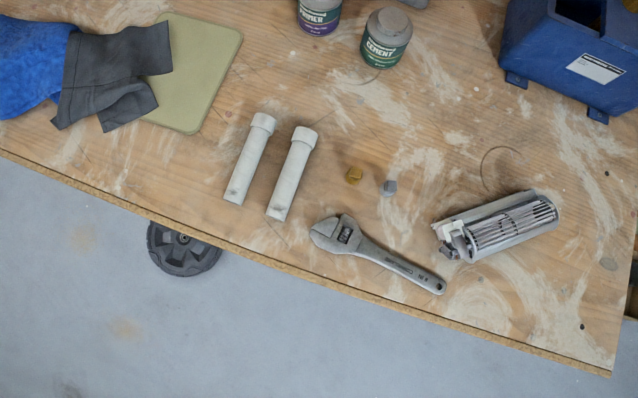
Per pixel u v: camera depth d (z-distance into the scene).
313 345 1.262
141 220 1.337
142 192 0.473
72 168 0.477
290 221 0.471
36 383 1.192
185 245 1.265
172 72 0.507
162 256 1.244
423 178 0.488
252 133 0.466
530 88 0.525
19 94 0.471
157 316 1.265
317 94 0.509
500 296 0.457
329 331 1.274
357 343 1.267
